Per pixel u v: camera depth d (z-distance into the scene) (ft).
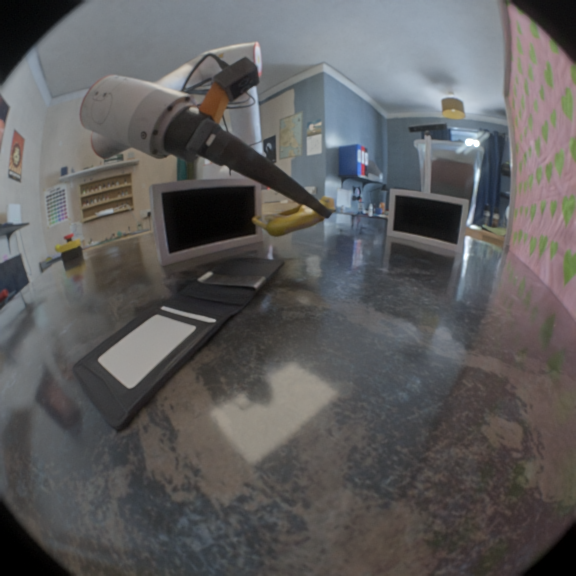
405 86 4.921
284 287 0.523
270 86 6.128
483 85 2.606
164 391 0.218
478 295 0.470
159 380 0.219
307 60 4.224
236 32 2.440
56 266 1.066
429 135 1.741
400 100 6.240
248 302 0.450
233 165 0.469
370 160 7.584
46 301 0.429
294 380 0.253
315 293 0.490
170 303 0.409
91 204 4.216
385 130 8.564
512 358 0.230
